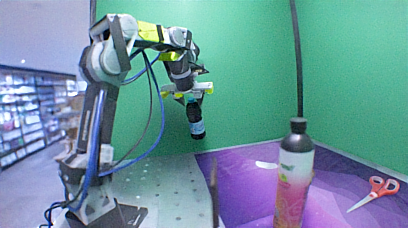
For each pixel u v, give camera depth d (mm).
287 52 723
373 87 405
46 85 4261
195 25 632
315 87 665
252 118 741
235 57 683
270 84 731
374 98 407
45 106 3973
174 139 693
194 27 633
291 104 769
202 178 497
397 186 273
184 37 425
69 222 221
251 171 507
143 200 381
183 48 440
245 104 724
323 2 520
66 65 4058
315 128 692
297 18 685
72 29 1984
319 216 278
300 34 693
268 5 670
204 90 530
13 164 2588
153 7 590
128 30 275
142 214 319
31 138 3267
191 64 495
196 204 377
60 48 2614
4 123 2475
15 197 1570
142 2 578
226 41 665
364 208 261
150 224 301
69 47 2697
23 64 2880
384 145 382
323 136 647
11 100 2700
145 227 292
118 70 266
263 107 743
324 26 550
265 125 759
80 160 222
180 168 573
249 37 679
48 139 4116
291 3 672
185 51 442
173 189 447
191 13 621
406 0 254
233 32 664
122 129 647
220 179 481
